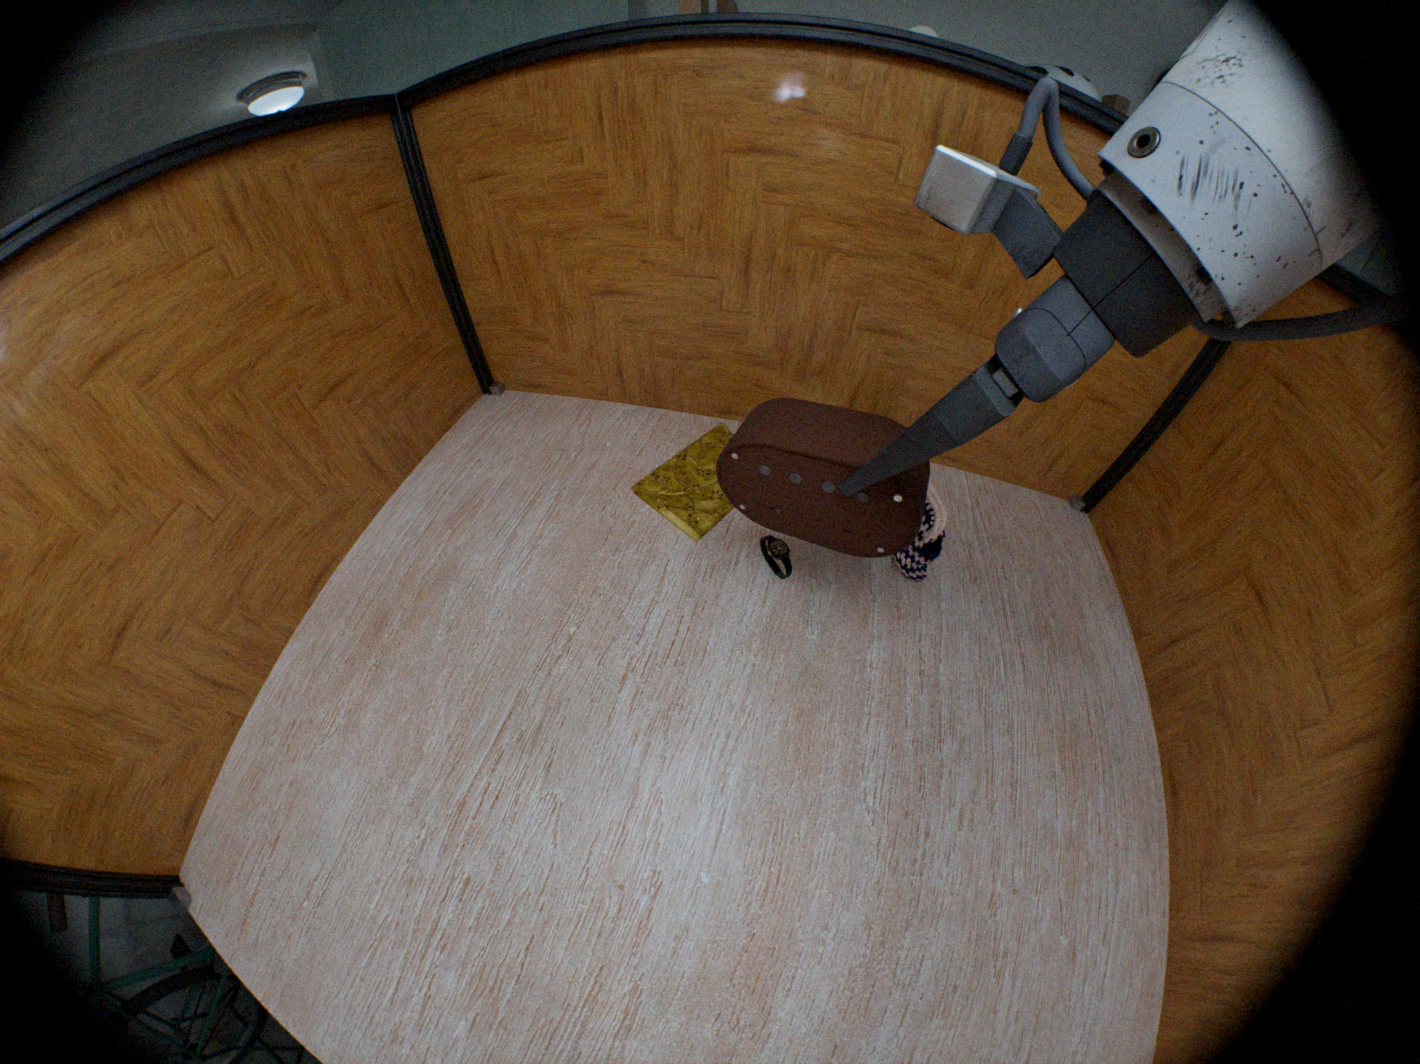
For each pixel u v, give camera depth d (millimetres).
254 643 415
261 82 533
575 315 714
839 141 373
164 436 253
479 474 731
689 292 623
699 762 415
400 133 423
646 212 526
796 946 270
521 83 375
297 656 468
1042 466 641
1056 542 600
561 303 698
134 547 225
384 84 534
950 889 284
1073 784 327
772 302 597
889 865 318
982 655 476
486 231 596
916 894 289
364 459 614
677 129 413
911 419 684
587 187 508
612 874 330
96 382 150
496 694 464
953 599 540
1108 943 162
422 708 443
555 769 407
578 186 508
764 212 484
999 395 104
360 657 481
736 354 697
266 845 273
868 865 322
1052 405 539
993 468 696
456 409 839
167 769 229
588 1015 218
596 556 607
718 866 337
